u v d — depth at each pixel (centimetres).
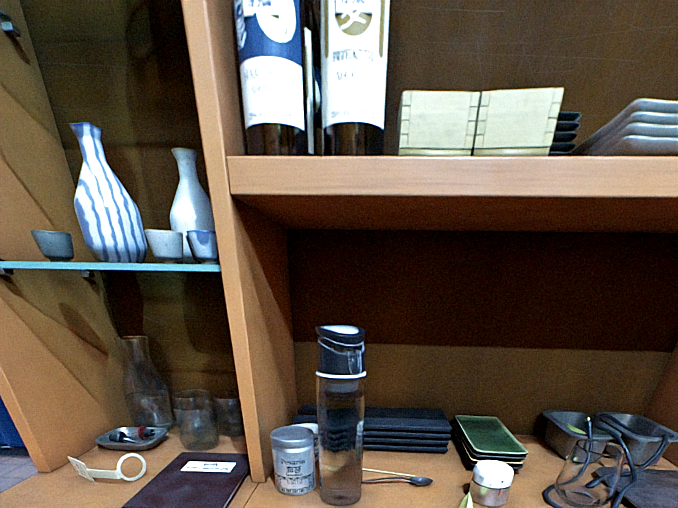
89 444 74.9
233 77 42.7
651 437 68.6
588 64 55.8
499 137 39.9
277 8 37.3
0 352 56.3
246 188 42.9
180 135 63.4
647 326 73.7
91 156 50.0
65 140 64.8
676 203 43.2
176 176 66.3
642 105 38.5
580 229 63.4
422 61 56.8
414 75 57.7
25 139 58.5
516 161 40.0
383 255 70.5
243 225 48.0
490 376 80.9
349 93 40.0
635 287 70.4
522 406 83.9
